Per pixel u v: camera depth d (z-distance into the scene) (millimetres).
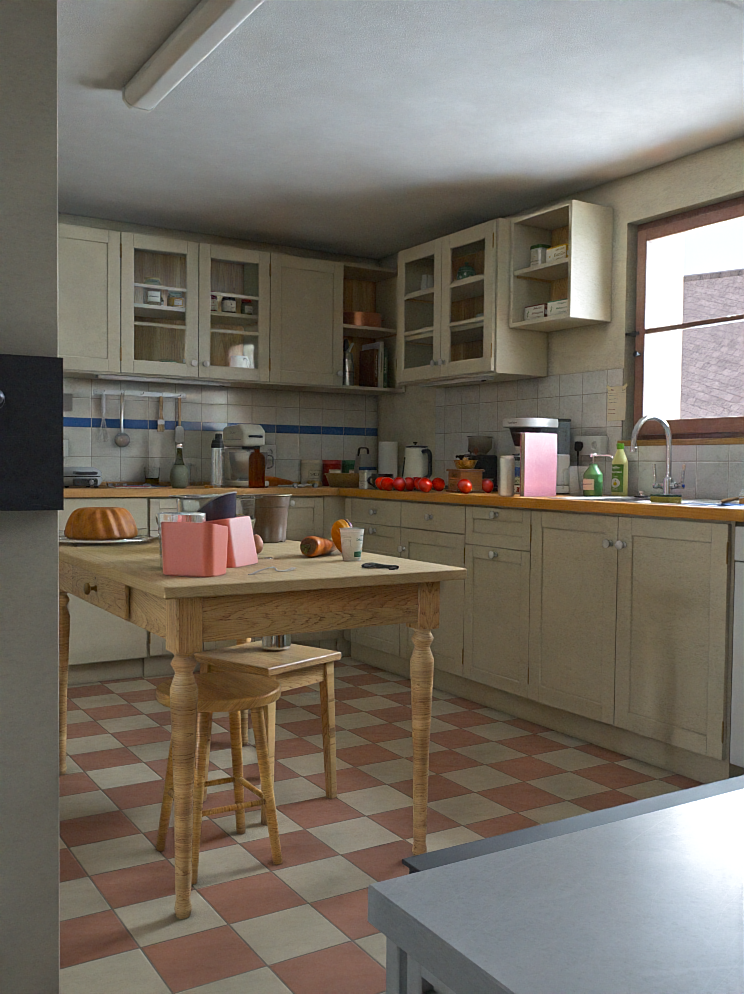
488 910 646
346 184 4199
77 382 4806
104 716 3787
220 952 1967
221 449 4783
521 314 4343
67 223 4455
